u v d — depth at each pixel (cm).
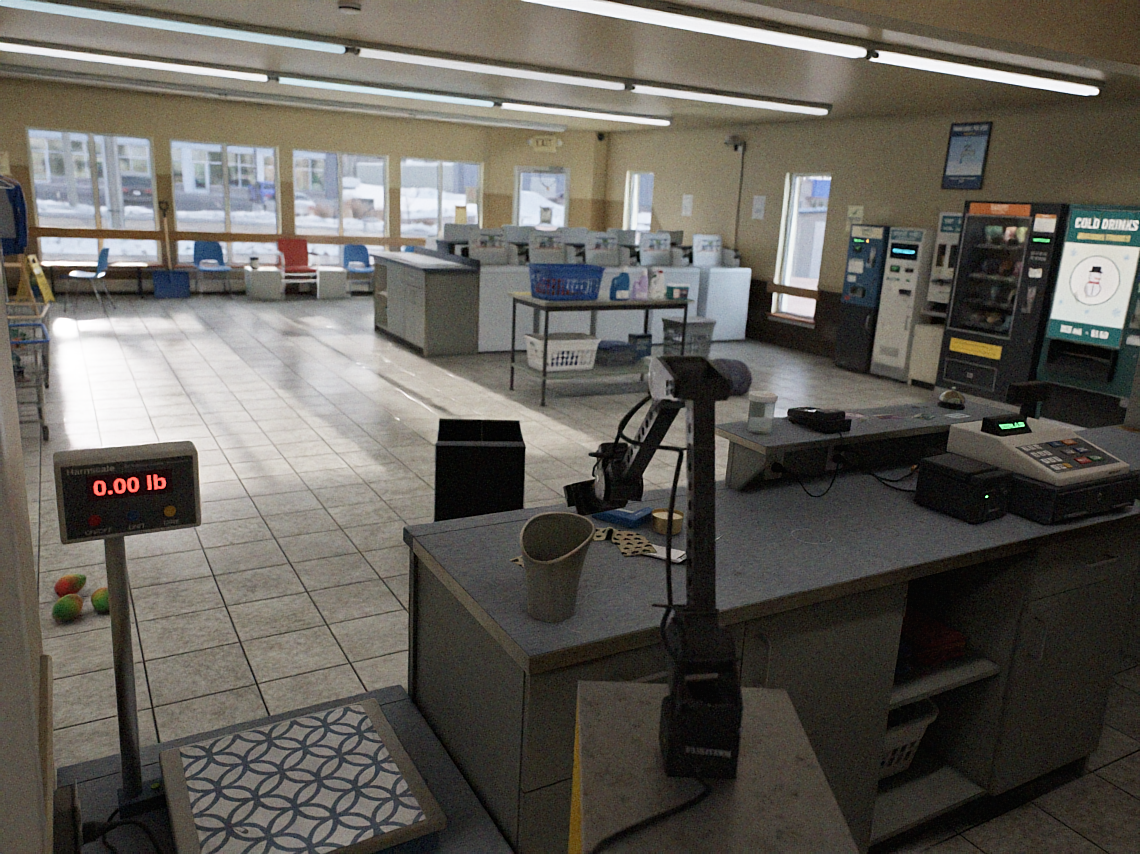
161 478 156.0
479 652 178.5
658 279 759.0
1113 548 254.4
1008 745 251.6
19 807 112.8
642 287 749.7
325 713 192.2
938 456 247.3
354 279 1376.6
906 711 276.9
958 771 262.2
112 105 1164.4
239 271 1289.9
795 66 639.1
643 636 167.6
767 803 115.3
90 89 1148.6
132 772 168.4
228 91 1069.5
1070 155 773.9
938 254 873.1
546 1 423.6
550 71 712.4
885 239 906.3
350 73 830.8
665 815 111.1
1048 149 790.1
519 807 168.1
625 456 158.2
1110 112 743.3
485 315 929.4
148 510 156.3
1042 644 240.9
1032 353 732.4
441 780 186.3
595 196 1413.9
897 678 237.4
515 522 217.3
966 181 860.8
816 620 196.3
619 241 1155.3
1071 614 251.7
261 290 1252.7
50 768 135.8
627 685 140.8
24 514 155.4
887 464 285.2
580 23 520.8
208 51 743.4
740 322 1113.7
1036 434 256.7
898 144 926.1
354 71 813.7
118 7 558.9
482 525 214.2
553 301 711.9
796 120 1044.0
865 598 203.2
